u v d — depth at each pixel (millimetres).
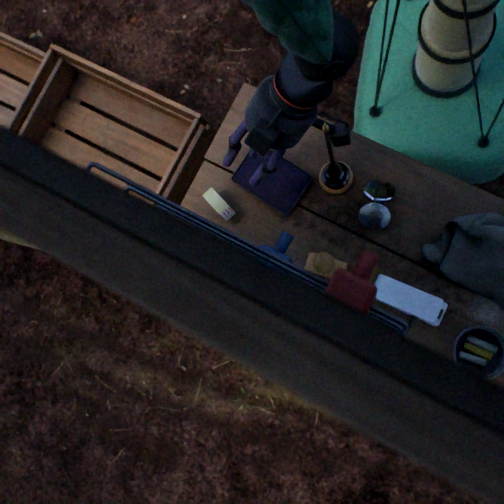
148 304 299
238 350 288
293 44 684
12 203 318
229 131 1071
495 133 1716
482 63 1748
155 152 1712
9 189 320
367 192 984
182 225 285
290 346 284
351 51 725
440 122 1747
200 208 1062
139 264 302
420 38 1539
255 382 1920
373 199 976
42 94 1691
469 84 1719
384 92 1786
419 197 1001
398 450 271
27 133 1704
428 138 1747
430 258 969
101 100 1761
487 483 263
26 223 315
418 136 1752
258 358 286
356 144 1030
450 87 1696
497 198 979
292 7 634
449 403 257
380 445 1836
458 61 1523
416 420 271
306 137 1046
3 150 306
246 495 1883
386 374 276
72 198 297
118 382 1999
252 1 629
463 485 264
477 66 1649
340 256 1010
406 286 942
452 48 1499
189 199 1068
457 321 966
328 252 1014
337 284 507
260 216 1042
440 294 975
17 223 316
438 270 981
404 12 1806
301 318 270
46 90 1692
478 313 962
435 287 978
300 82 770
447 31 1433
